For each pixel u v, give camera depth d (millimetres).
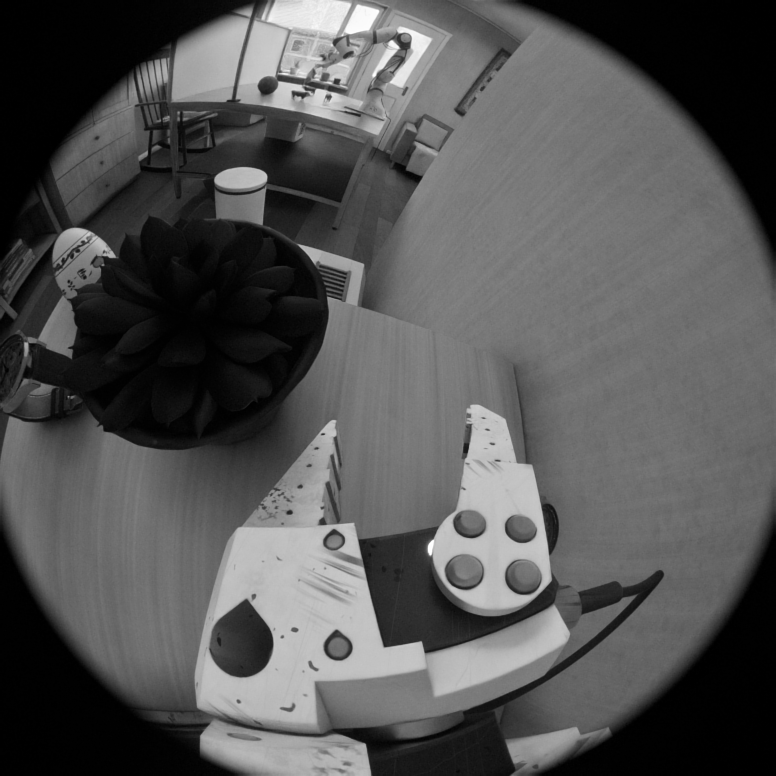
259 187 788
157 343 50
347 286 789
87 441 75
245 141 1163
